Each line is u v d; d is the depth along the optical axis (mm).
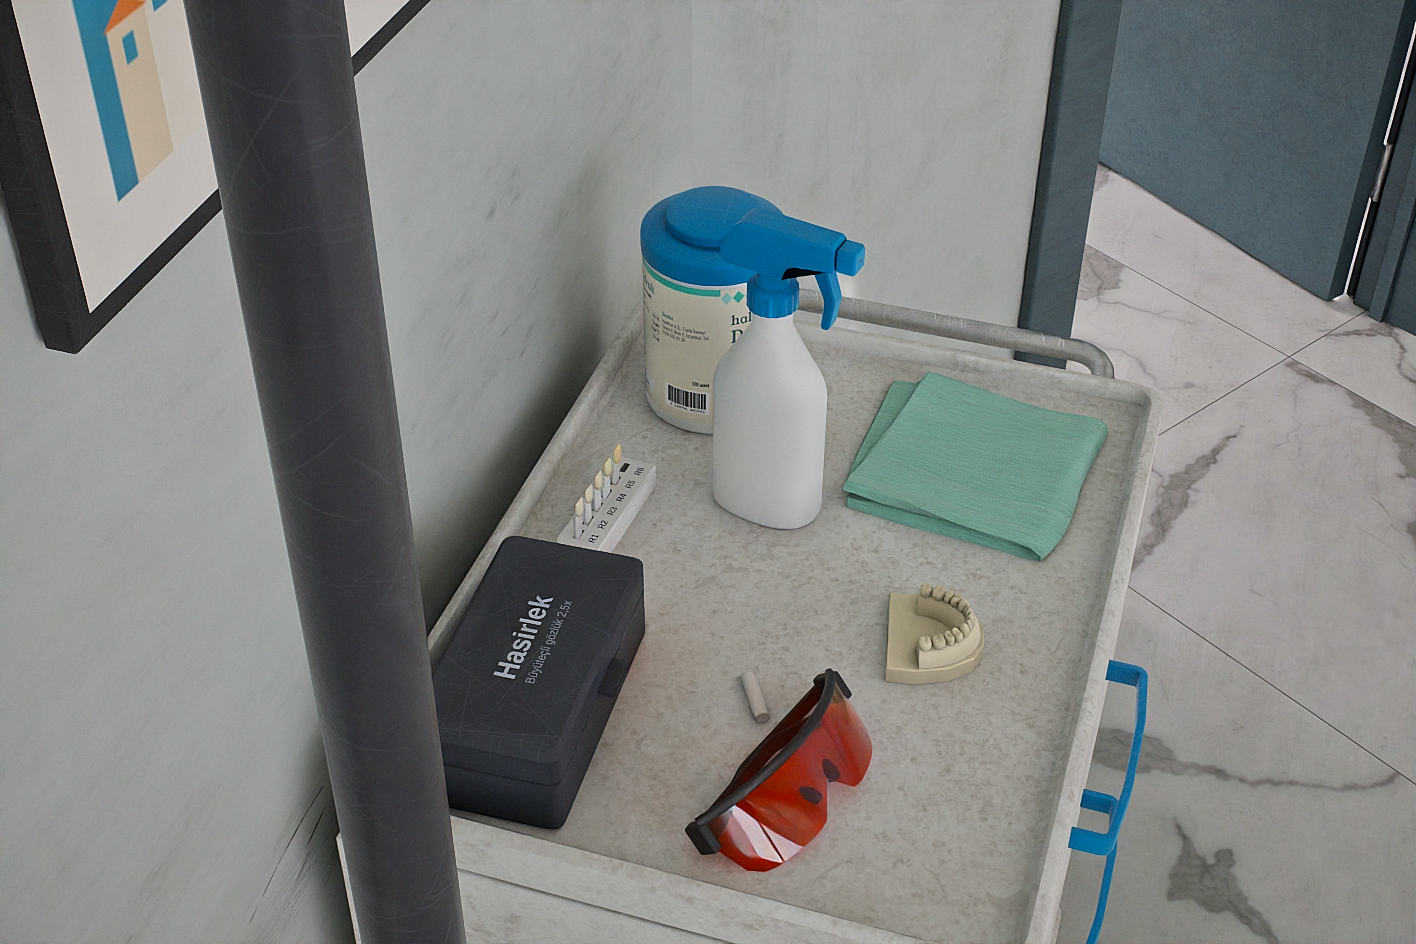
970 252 2051
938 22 1818
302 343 363
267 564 1041
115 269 802
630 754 1145
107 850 936
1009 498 1314
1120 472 1356
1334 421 2802
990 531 1286
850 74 1773
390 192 1097
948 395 1406
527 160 1298
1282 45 2919
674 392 1372
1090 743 1268
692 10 1599
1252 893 2126
